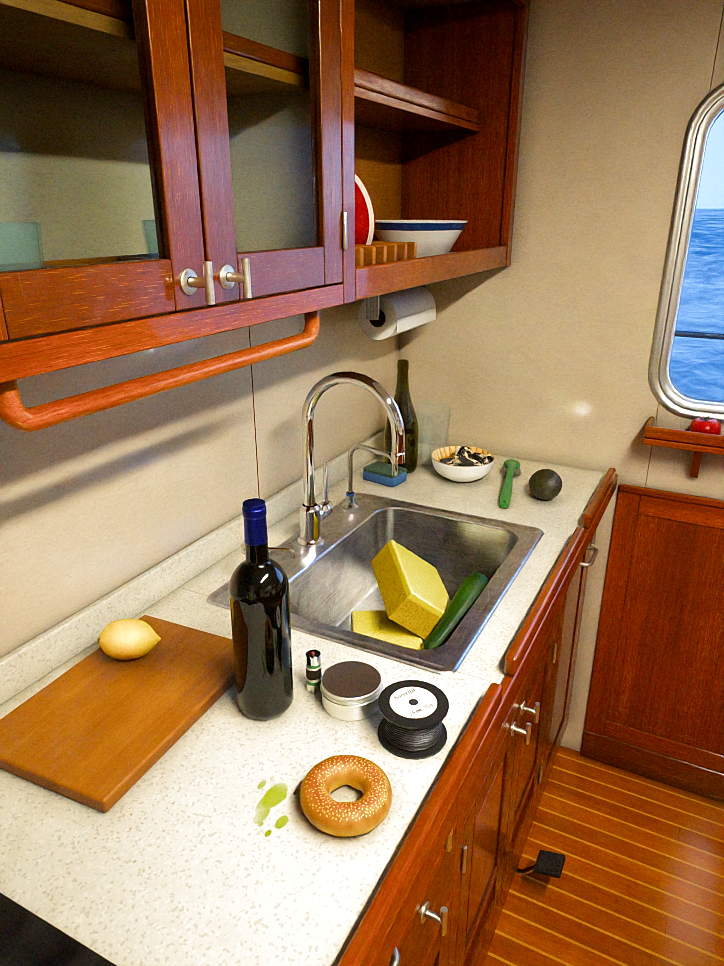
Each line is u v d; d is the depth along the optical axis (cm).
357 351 172.8
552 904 164.8
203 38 68.9
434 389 194.0
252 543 84.5
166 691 94.5
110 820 77.1
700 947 155.7
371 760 85.5
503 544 147.6
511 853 152.1
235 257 78.8
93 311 62.5
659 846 179.9
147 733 86.9
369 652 106.0
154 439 114.5
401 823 76.8
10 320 55.5
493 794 123.7
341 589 144.2
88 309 62.0
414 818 77.4
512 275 174.3
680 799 194.2
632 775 202.2
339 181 95.7
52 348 59.4
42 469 96.1
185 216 70.7
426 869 73.4
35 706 91.6
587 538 145.3
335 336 161.8
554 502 160.7
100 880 70.3
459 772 79.9
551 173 162.7
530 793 164.8
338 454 173.0
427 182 173.9
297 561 133.0
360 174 158.0
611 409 173.7
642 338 165.2
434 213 175.5
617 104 152.4
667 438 159.8
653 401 168.6
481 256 153.4
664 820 187.5
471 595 124.7
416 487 169.1
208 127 71.5
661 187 153.6
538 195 165.6
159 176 67.4
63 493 100.0
